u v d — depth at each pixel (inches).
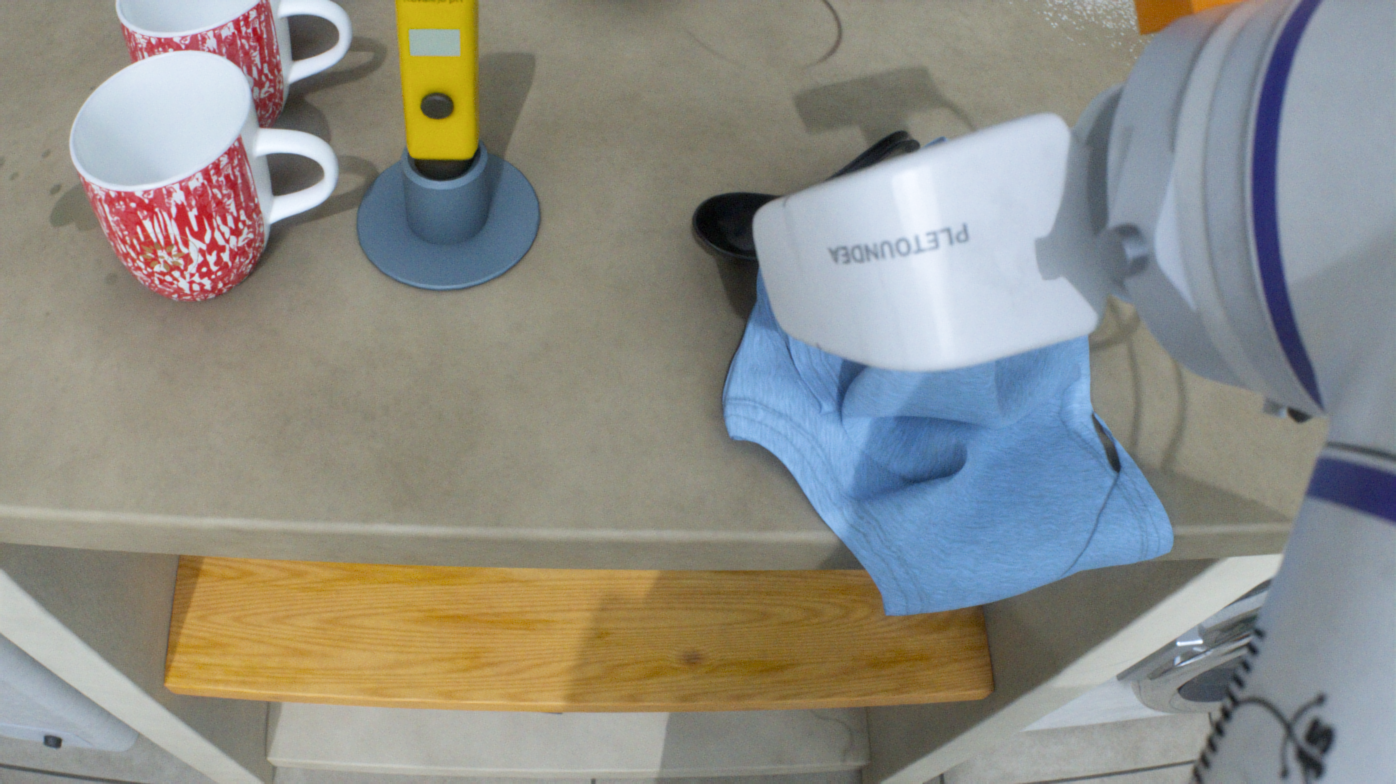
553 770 46.82
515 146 20.72
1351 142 5.57
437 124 16.85
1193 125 7.23
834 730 49.41
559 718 48.06
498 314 18.68
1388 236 5.35
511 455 17.35
